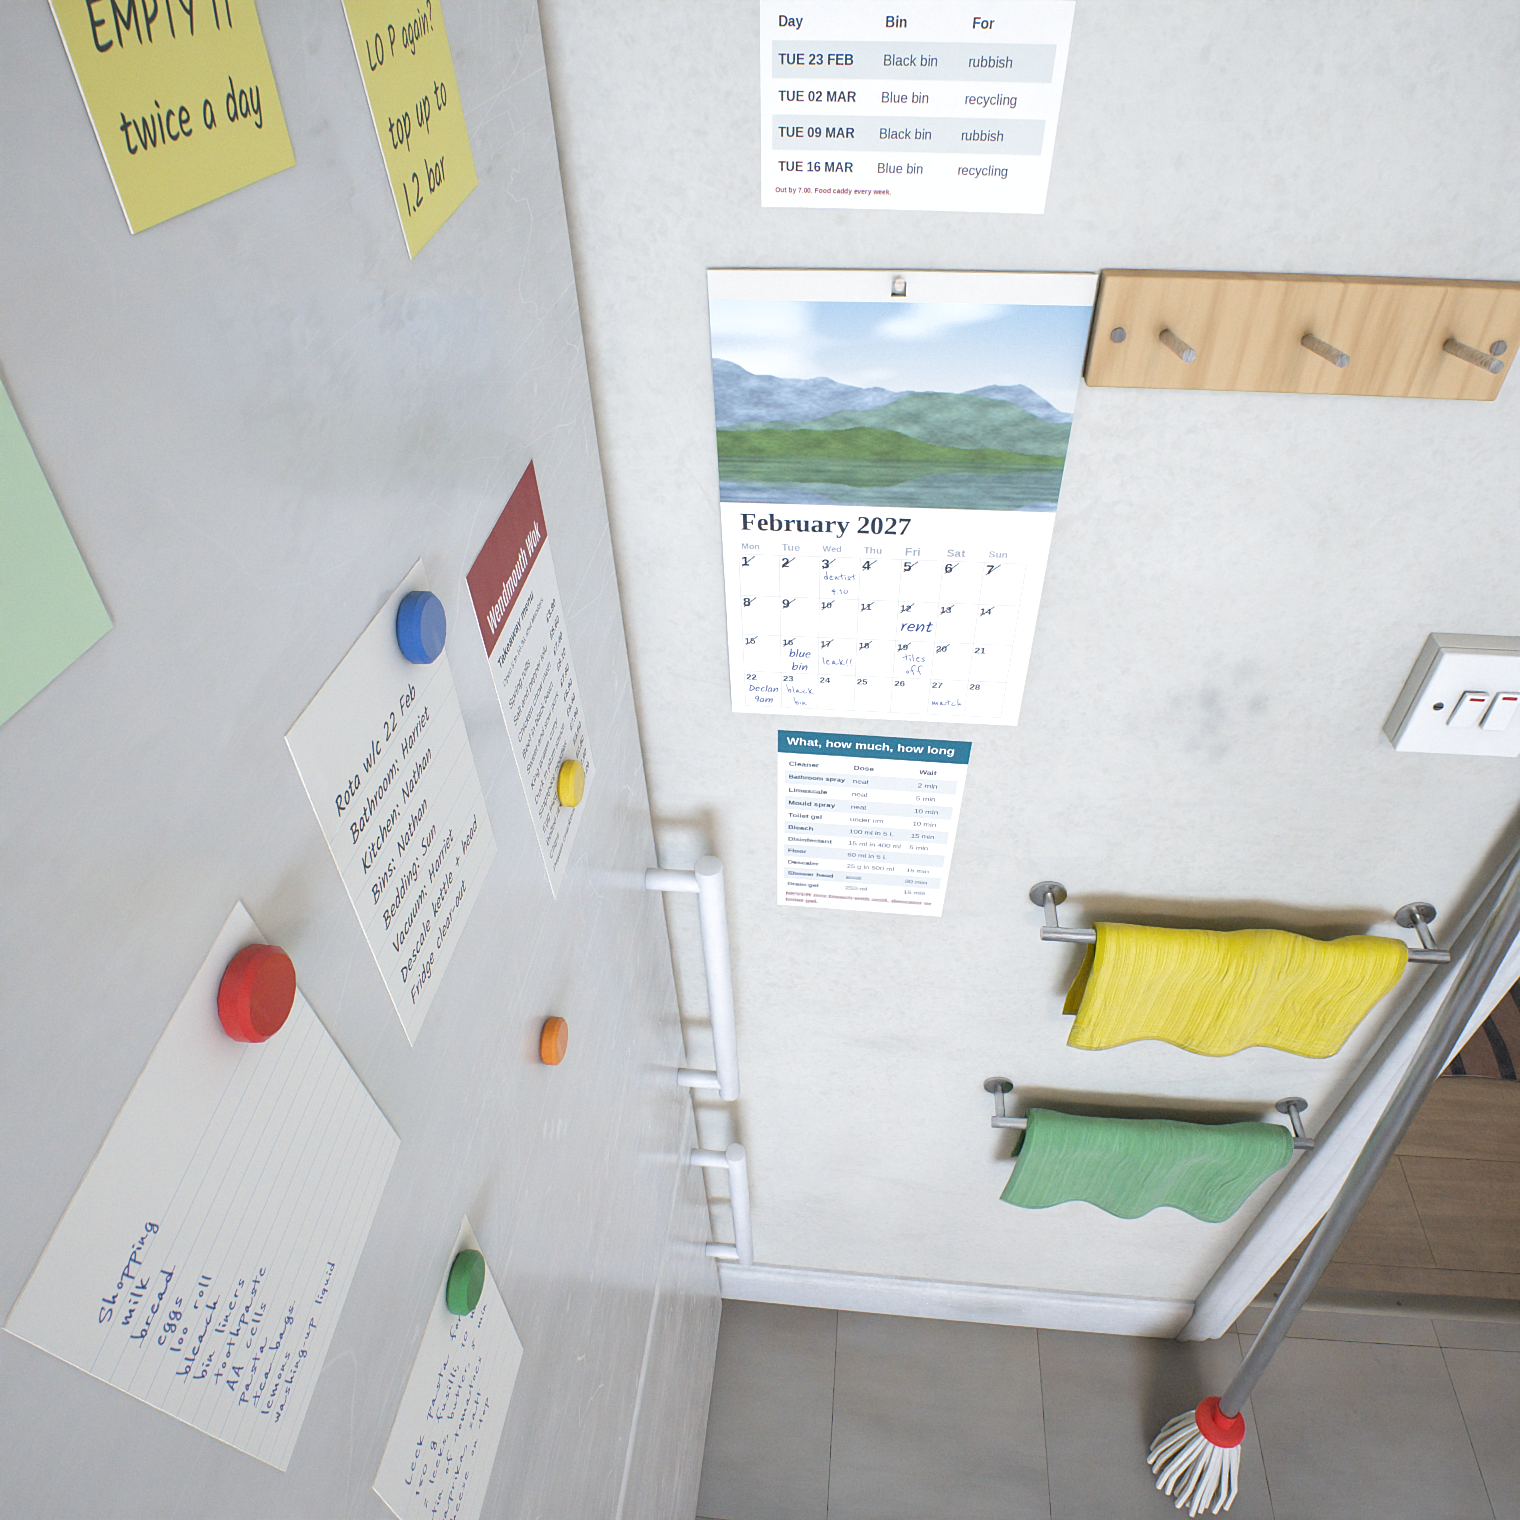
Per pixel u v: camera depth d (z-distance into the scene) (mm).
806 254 543
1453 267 511
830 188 519
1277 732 727
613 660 652
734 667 727
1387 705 701
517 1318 516
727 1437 1418
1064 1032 1006
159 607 227
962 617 679
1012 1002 981
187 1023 243
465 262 385
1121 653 696
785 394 589
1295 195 498
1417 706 670
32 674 191
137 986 226
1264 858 814
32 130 182
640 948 782
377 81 307
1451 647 646
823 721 765
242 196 247
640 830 761
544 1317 565
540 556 494
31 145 182
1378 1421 1401
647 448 630
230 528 251
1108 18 457
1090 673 710
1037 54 470
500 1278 487
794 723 770
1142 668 702
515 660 466
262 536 265
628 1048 757
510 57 416
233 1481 268
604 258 555
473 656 417
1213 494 610
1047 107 484
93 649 208
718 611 708
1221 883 839
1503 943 770
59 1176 204
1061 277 531
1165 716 728
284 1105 288
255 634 265
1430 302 509
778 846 864
